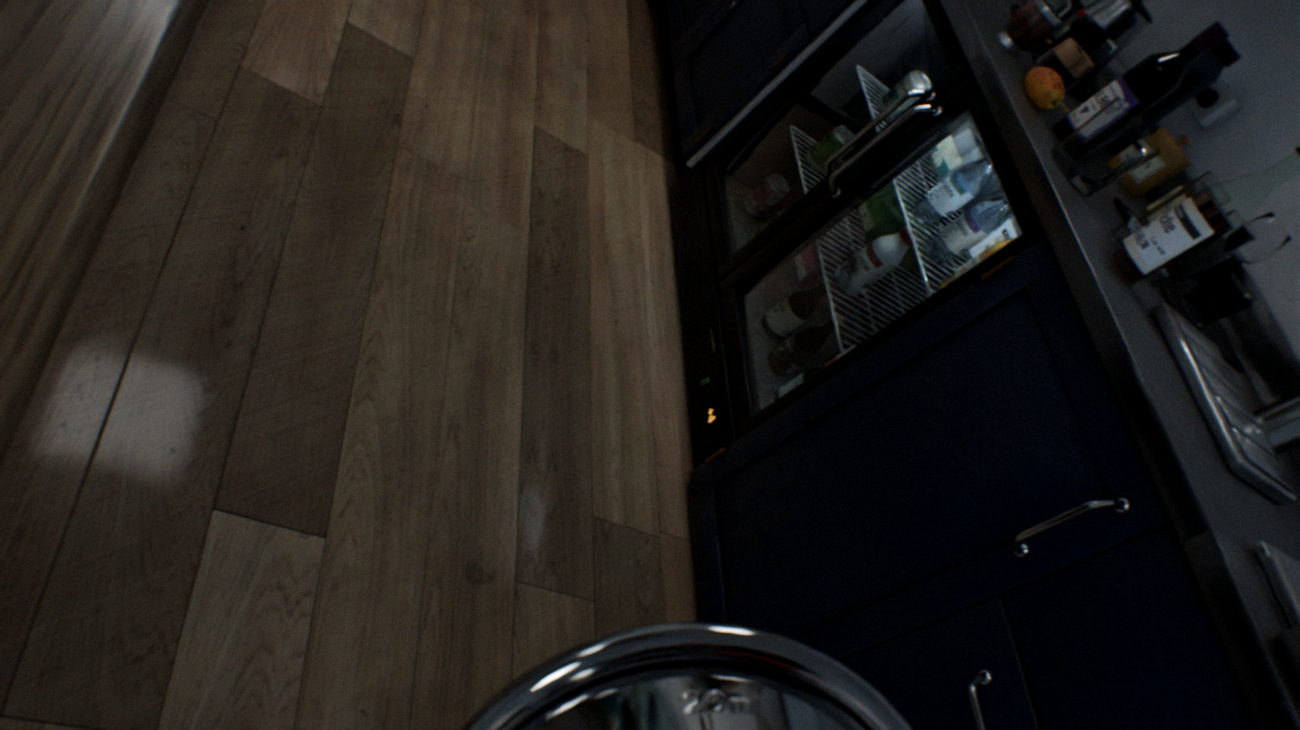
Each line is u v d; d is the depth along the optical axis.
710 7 2.583
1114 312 1.238
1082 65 1.634
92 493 1.136
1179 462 1.089
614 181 2.319
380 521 1.389
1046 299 1.349
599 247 2.130
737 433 1.860
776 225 2.008
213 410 1.301
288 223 1.564
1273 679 0.932
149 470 1.198
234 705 1.120
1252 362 1.666
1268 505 1.271
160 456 1.217
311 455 1.368
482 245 1.865
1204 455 1.173
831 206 1.880
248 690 1.140
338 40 1.895
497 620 1.436
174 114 1.519
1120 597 1.110
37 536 1.070
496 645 1.412
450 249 1.797
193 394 1.293
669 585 1.722
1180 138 1.966
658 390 2.003
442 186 1.877
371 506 1.392
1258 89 1.860
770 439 1.726
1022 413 1.320
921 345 1.512
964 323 1.457
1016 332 1.378
